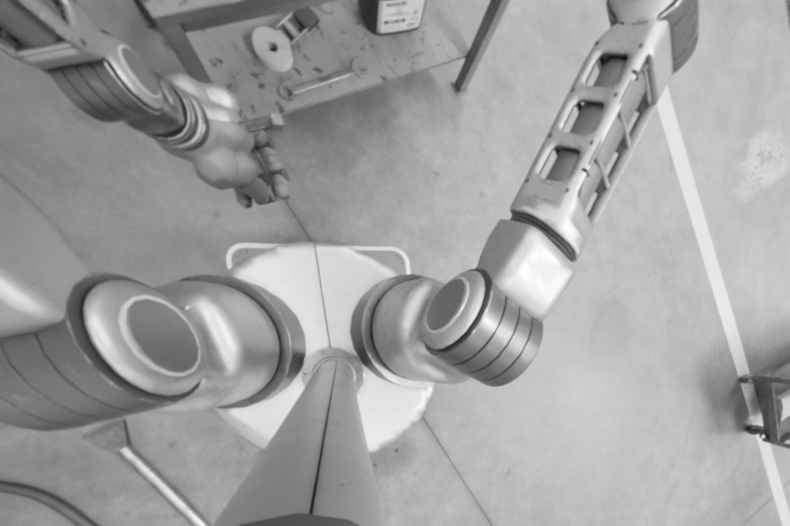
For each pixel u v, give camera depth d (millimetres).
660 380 2412
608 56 545
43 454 1355
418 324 570
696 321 2463
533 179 532
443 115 1697
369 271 657
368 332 634
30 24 435
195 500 1538
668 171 2213
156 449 1468
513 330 523
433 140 1695
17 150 1239
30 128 1243
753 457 2886
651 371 2373
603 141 513
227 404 596
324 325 642
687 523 2700
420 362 590
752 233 2550
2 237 319
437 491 1936
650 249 2241
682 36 543
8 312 322
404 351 577
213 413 1520
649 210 2199
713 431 2671
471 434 1965
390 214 1669
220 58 1228
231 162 682
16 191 338
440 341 510
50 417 377
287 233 1531
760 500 2996
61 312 343
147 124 575
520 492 2127
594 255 2099
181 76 641
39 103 1244
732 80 2301
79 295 358
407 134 1651
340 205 1590
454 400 1904
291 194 1519
